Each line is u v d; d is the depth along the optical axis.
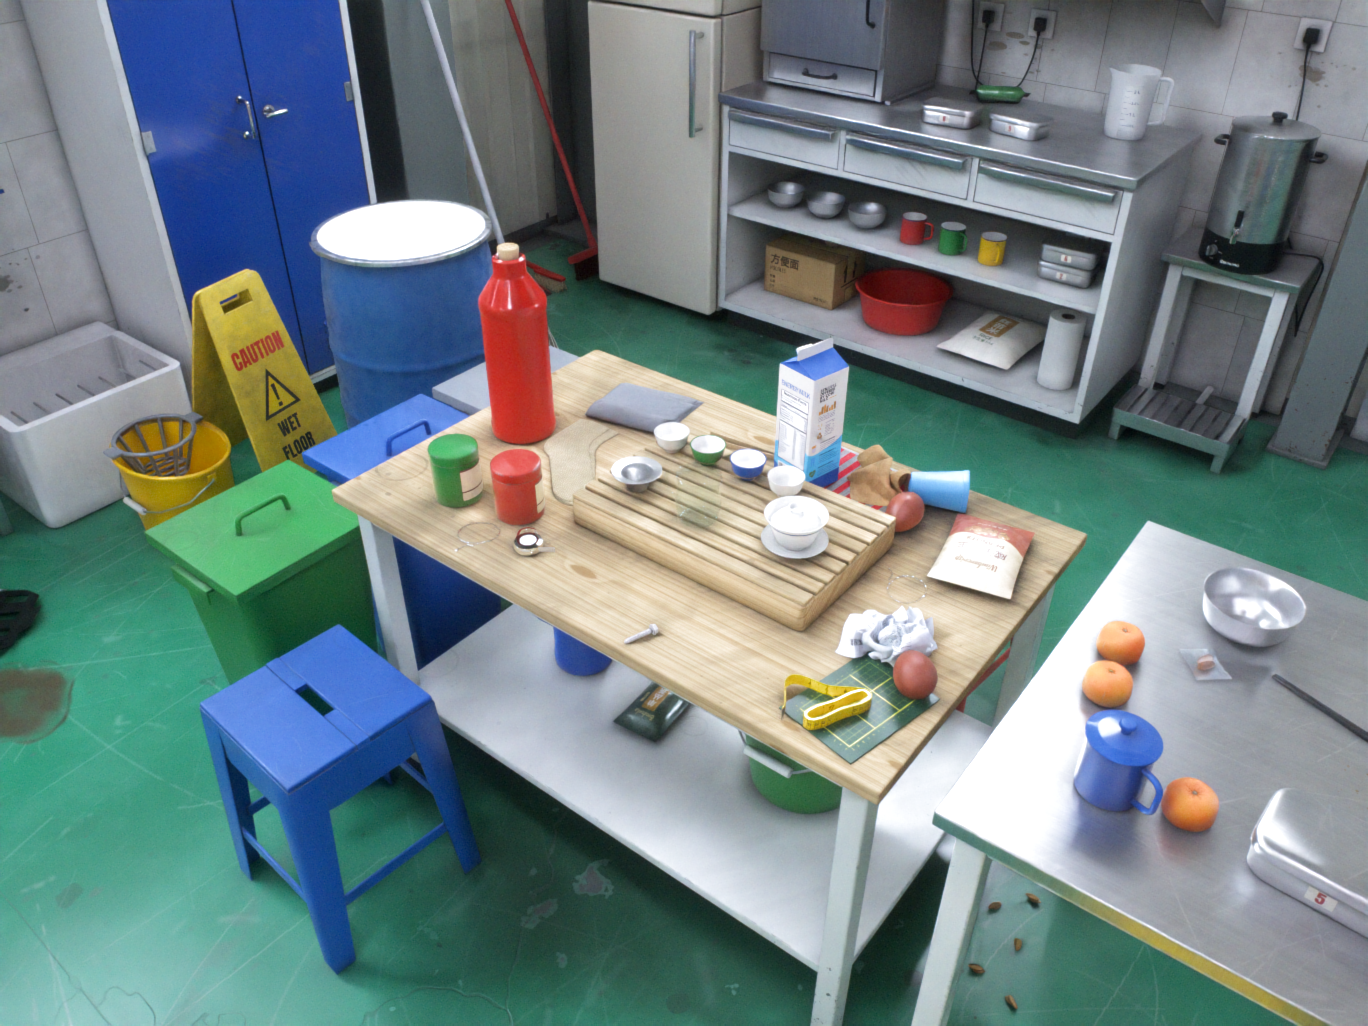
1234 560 1.666
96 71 2.765
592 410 2.107
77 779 2.254
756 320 3.992
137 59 2.742
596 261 4.422
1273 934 1.130
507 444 2.029
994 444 3.383
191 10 2.805
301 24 3.068
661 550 1.709
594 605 1.648
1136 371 3.787
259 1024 1.819
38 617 2.680
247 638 2.018
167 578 2.812
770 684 1.511
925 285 3.907
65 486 2.955
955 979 1.458
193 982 1.880
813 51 3.475
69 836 2.133
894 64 3.425
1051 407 3.362
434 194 3.676
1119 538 2.980
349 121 3.311
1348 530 3.016
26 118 2.984
